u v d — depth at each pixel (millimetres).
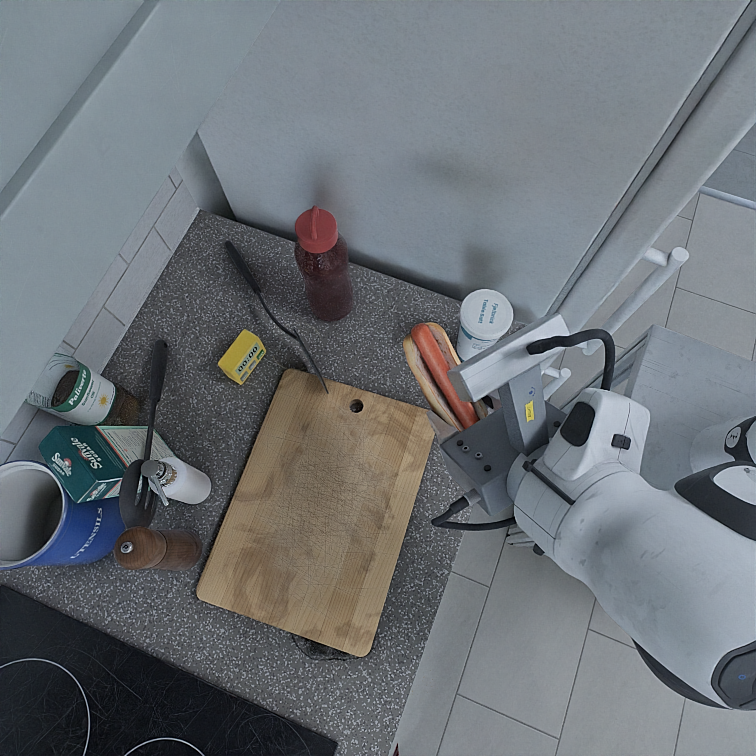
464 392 372
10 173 223
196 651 718
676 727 1478
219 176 876
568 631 1555
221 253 912
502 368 371
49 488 740
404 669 711
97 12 235
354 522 754
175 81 285
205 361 850
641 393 1025
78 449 632
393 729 689
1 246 222
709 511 340
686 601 293
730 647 276
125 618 731
